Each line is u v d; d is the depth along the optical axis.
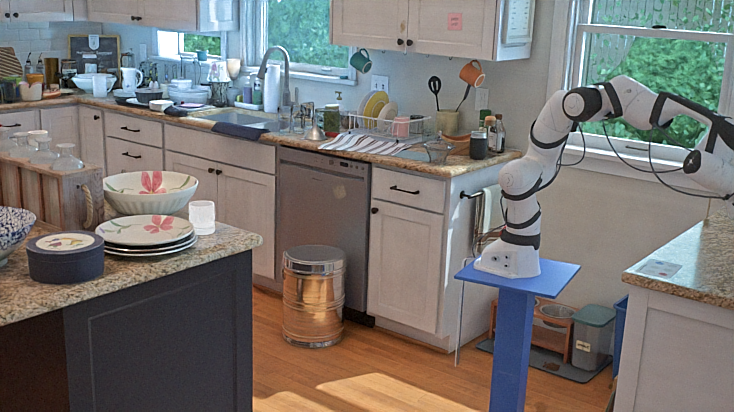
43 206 2.590
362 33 4.159
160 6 5.093
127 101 5.045
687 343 2.381
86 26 5.943
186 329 2.480
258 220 4.452
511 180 2.585
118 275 2.224
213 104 5.093
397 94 4.487
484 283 2.661
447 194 3.667
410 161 3.752
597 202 3.882
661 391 2.459
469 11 3.755
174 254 2.397
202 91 5.093
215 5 4.963
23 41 5.588
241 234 2.604
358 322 4.234
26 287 2.107
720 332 2.315
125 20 5.326
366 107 4.261
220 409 2.665
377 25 4.091
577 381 3.680
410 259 3.851
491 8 3.676
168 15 5.062
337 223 4.083
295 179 4.207
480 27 3.736
